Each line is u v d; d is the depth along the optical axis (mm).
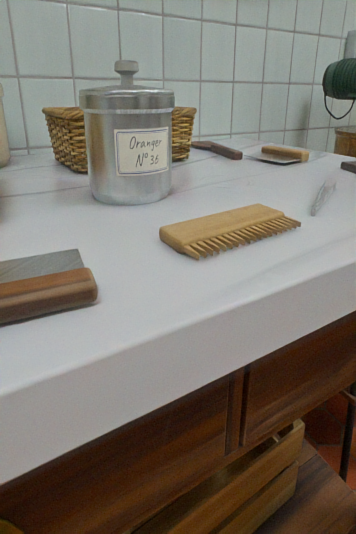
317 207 417
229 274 277
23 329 211
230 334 244
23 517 230
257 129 1163
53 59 791
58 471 234
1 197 476
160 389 223
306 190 518
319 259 303
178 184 546
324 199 458
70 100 834
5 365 183
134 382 210
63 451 197
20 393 173
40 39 767
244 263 295
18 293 215
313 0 1134
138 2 853
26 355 190
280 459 796
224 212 375
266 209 386
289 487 869
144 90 398
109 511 271
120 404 209
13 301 210
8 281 252
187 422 290
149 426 268
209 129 1064
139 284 262
